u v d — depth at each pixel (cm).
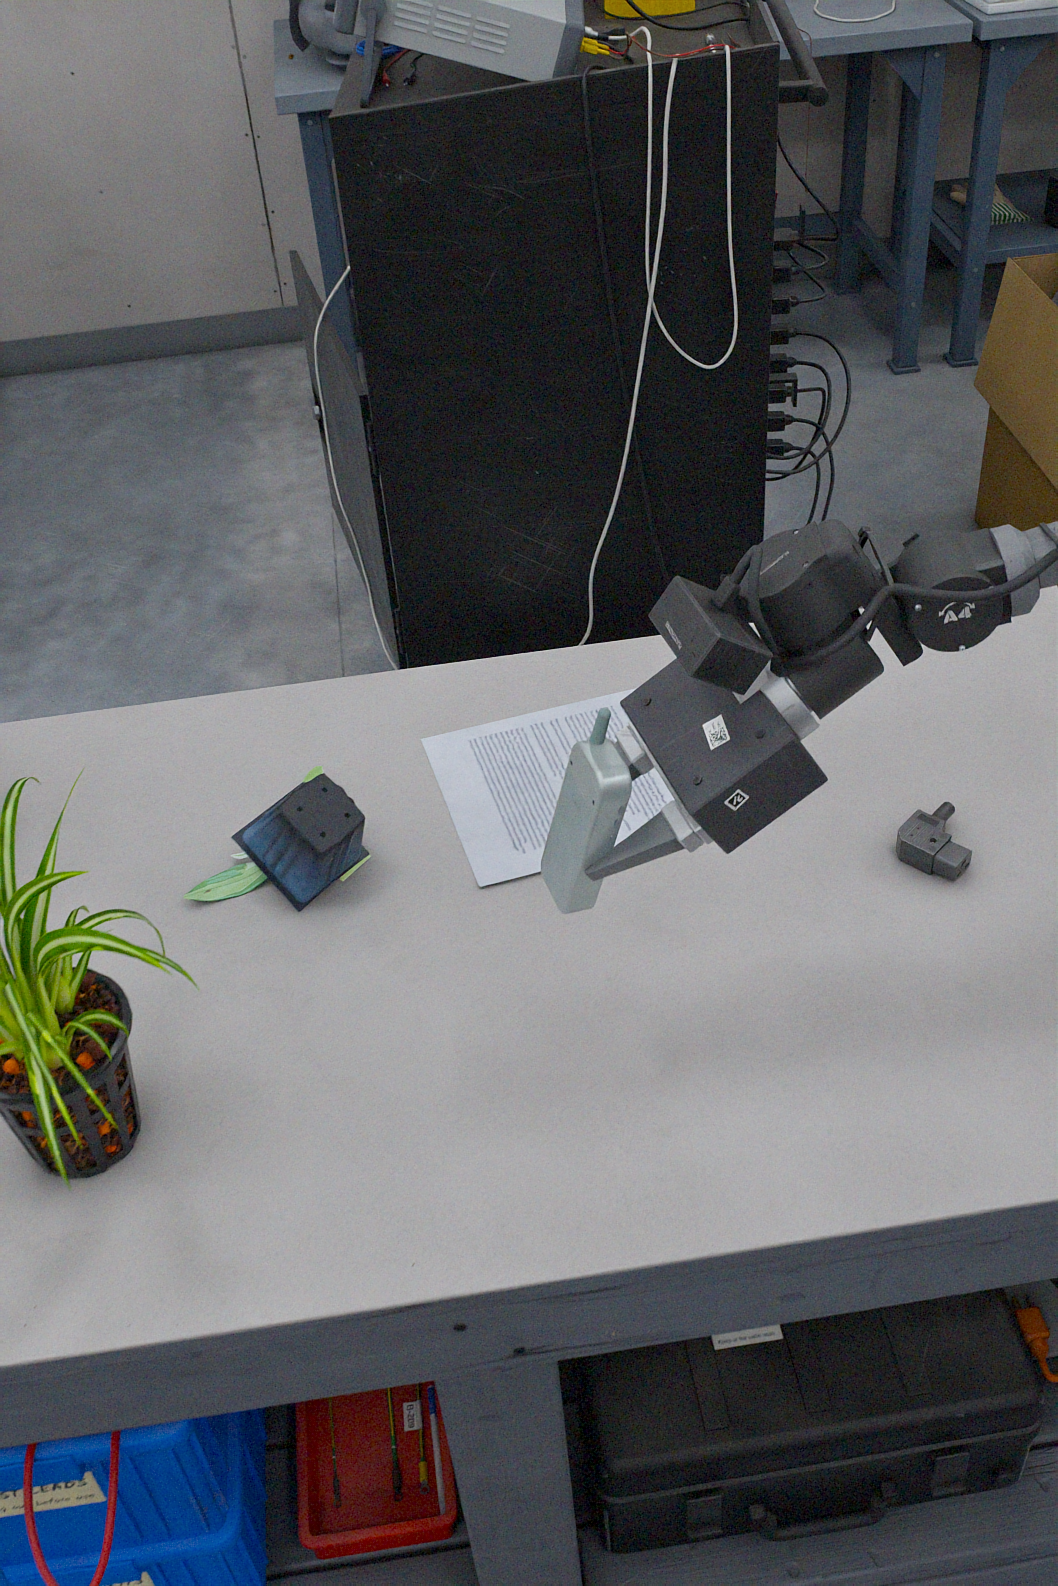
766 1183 105.5
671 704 99.3
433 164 211.2
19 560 344.8
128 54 371.9
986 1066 111.9
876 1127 108.5
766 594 91.5
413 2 201.3
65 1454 114.0
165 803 140.5
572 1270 101.4
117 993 107.0
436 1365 106.5
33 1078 92.2
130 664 310.9
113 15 365.9
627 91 204.8
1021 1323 154.6
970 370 385.4
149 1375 102.4
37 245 398.1
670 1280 103.5
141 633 319.2
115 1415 105.0
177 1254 104.2
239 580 332.3
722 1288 105.1
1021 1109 108.8
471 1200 106.0
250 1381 104.5
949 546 93.2
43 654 315.7
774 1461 135.0
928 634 93.3
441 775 140.9
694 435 238.2
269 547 341.9
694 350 229.0
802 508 340.0
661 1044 115.4
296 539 343.8
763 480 243.3
